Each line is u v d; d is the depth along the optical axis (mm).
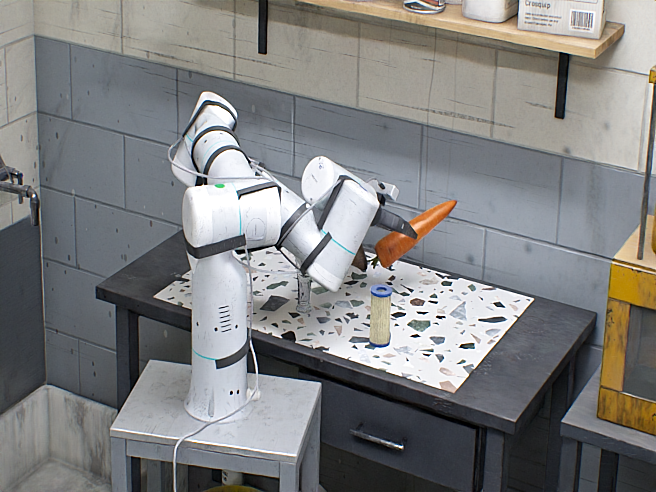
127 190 4371
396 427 3381
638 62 3465
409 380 3318
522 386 3312
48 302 4659
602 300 3672
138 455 3079
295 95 3980
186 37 4116
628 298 3166
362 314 3601
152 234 4366
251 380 3275
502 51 3635
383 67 3819
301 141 4009
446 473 3344
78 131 4409
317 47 3905
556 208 3671
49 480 4653
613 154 3557
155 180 4306
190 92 4158
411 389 3289
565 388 3674
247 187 3020
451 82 3729
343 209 3324
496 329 3554
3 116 4332
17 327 4557
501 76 3654
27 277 4561
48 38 4375
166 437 3050
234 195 3003
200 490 4535
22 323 4577
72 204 4498
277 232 3035
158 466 3385
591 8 3311
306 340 3468
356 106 3891
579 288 3696
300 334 3495
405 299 3685
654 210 3540
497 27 3388
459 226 3826
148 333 4476
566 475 3304
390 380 3315
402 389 3302
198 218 2966
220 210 2982
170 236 4333
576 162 3611
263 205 3013
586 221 3639
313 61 3923
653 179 3521
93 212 4463
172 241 3961
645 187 3118
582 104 3564
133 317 3739
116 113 4316
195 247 2988
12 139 4388
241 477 4227
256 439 3052
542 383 3327
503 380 3334
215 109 3330
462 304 3671
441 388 3286
